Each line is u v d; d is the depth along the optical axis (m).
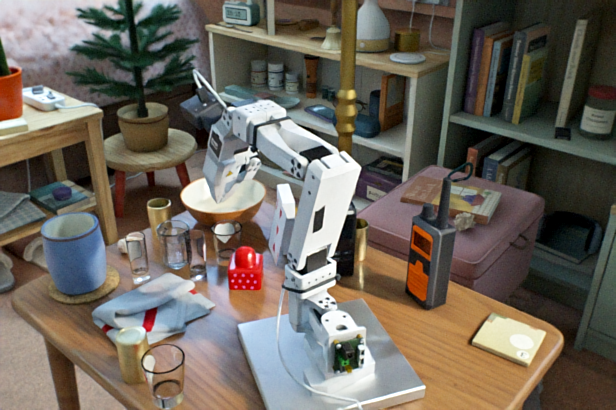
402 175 2.005
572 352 1.524
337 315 0.679
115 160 2.000
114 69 2.207
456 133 1.776
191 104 0.776
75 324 0.810
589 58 1.640
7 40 1.857
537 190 1.954
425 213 0.802
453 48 1.621
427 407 0.683
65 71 2.071
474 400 0.692
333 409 0.656
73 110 1.777
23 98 1.831
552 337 0.786
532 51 1.591
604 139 1.548
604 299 1.432
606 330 1.457
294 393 0.677
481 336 0.776
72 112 1.762
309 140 0.657
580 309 1.670
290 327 0.776
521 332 0.783
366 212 1.415
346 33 1.027
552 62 1.777
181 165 2.112
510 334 0.780
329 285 0.710
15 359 1.505
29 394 1.403
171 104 2.515
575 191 1.870
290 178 2.250
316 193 0.602
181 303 0.839
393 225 1.358
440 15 1.900
